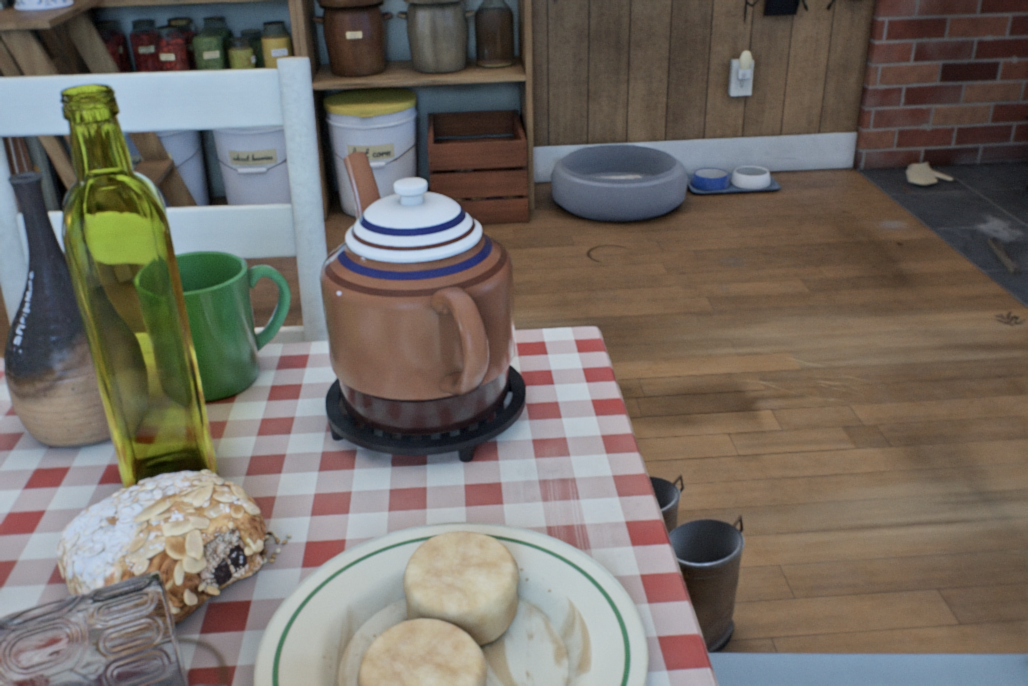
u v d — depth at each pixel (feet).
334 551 1.975
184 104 3.441
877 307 8.454
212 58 10.025
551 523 2.036
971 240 9.682
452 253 2.110
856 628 5.117
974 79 11.301
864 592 5.353
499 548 1.766
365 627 1.763
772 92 11.376
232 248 3.631
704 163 11.683
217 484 1.969
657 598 1.831
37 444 2.355
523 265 9.468
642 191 10.194
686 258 9.514
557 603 1.767
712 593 4.674
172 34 10.314
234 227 3.603
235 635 1.775
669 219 10.460
